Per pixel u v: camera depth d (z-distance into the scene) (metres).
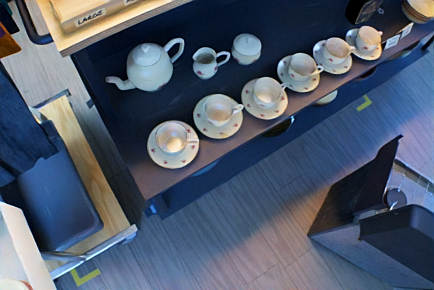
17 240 0.398
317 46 1.011
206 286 1.298
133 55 0.808
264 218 1.426
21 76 1.600
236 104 0.902
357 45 1.016
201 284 1.300
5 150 0.828
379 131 1.642
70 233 1.179
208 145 0.871
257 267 1.343
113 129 0.867
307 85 0.956
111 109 0.814
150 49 0.808
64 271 1.127
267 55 1.000
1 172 0.902
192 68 0.960
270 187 1.482
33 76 1.605
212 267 1.330
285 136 1.342
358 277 1.352
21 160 0.918
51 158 1.284
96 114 1.550
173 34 1.004
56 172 1.264
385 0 1.164
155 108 0.900
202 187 1.234
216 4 1.038
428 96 1.766
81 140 1.329
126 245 1.334
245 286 1.310
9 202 1.086
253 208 1.439
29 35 0.594
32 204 1.205
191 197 1.216
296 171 1.521
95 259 1.300
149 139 0.843
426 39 1.950
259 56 0.945
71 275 1.264
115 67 0.942
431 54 1.901
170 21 0.984
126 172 1.454
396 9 1.151
